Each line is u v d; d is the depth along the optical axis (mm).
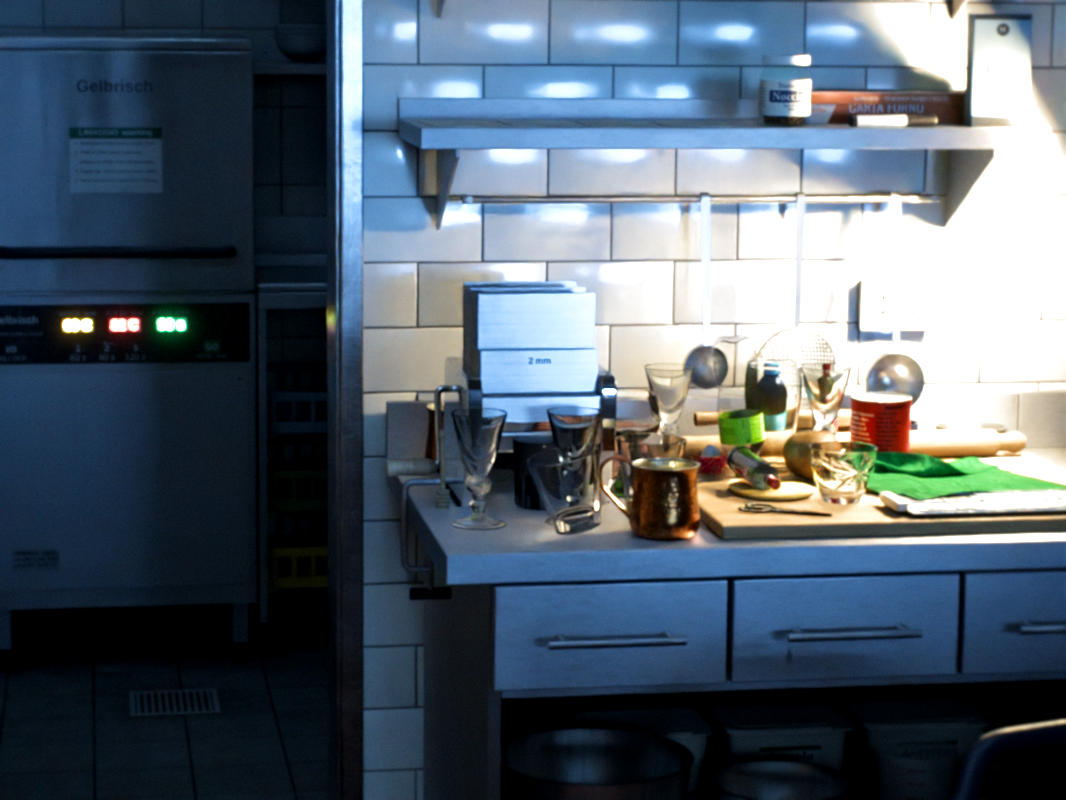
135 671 6309
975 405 4204
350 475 4071
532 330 3674
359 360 4046
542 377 3659
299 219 6896
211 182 6177
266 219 6882
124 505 6269
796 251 4085
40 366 6189
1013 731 2838
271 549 6414
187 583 6323
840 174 4143
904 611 3511
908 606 3511
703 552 3453
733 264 4137
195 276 6204
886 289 4163
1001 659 3544
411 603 4135
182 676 6267
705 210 4048
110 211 6149
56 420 6212
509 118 4027
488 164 4049
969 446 4006
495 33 4020
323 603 7024
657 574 3447
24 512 6233
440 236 4054
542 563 3419
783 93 3851
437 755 3989
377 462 4092
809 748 3978
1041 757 4087
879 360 4146
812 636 3449
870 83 4128
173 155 6153
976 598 3525
